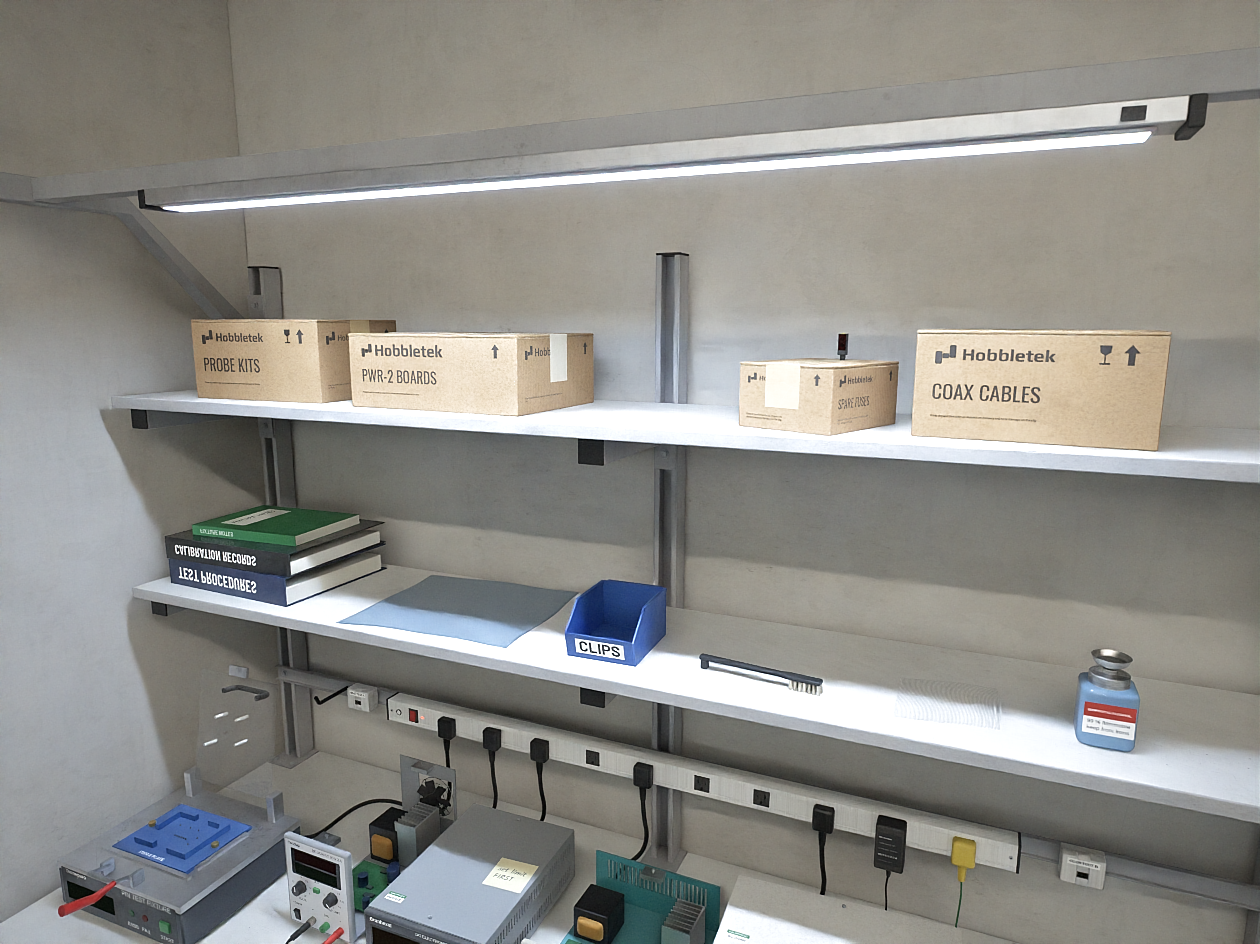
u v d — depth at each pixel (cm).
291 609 134.5
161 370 152.4
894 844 119.4
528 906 124.8
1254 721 97.5
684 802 147.3
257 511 156.5
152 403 135.5
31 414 132.2
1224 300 103.4
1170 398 107.5
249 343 131.2
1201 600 109.8
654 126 81.9
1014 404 88.0
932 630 124.7
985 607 121.1
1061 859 114.0
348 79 151.1
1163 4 101.1
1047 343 85.6
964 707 100.7
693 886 139.3
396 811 147.0
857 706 101.1
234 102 162.5
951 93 70.9
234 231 164.7
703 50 124.4
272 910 133.4
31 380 131.8
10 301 128.2
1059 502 114.8
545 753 144.0
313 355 127.1
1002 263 112.8
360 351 121.8
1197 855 115.0
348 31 149.4
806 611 132.3
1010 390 87.9
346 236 157.2
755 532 133.6
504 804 162.8
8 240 127.3
